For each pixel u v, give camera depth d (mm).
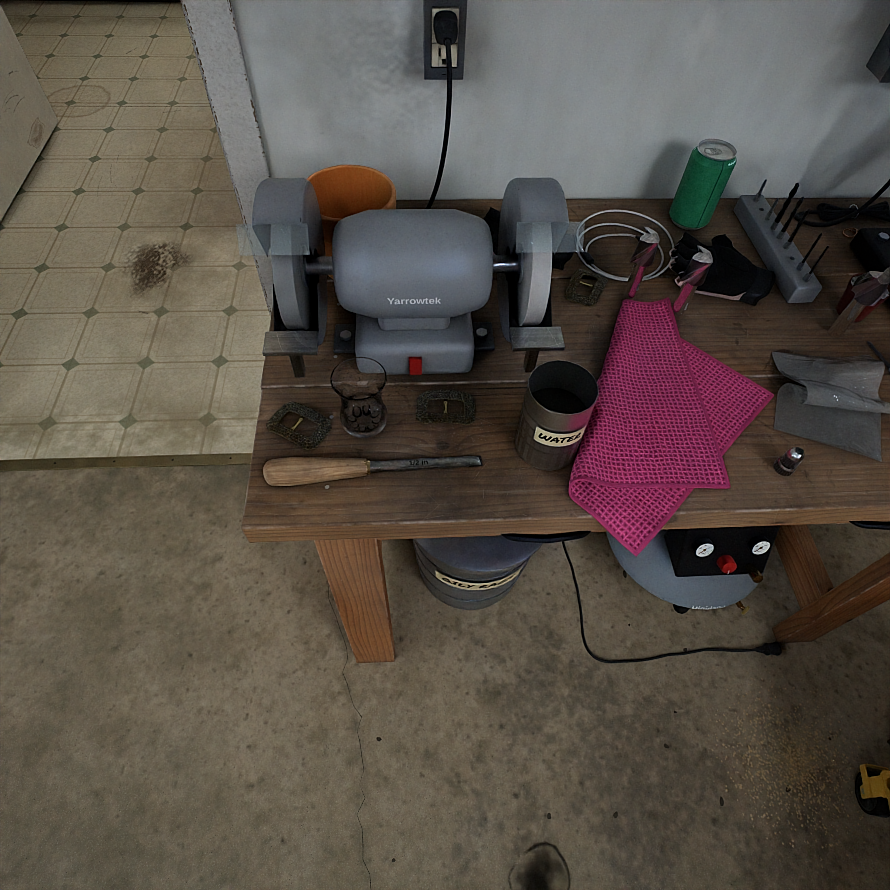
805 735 1341
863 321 868
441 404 759
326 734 1312
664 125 941
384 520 665
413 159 965
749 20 826
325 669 1389
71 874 1161
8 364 1868
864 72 891
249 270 2146
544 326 768
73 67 2932
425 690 1370
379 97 883
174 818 1217
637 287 859
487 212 986
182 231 2257
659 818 1243
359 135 928
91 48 3047
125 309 2018
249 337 1964
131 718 1318
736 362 815
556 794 1262
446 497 684
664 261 930
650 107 917
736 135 961
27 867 1165
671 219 991
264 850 1192
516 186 660
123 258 2161
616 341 809
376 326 756
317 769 1274
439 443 725
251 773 1266
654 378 787
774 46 855
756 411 764
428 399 755
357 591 1017
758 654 1439
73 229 2244
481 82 873
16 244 2186
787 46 856
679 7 808
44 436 1723
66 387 1825
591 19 814
